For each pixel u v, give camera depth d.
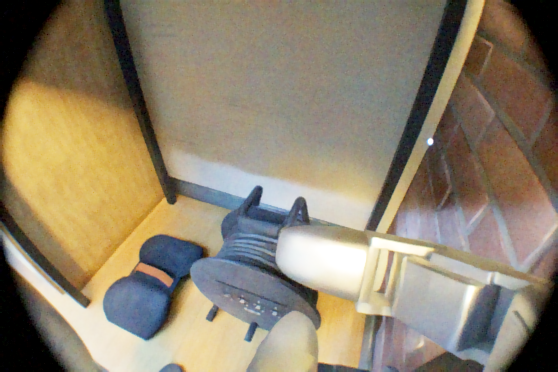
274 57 0.613
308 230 0.091
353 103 0.622
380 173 0.723
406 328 0.460
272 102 0.693
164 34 0.662
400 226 0.704
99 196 0.760
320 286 0.085
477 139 0.372
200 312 0.744
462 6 0.367
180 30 0.641
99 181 0.748
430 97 0.480
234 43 0.621
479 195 0.332
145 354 0.640
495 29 0.353
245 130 0.785
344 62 0.568
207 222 1.005
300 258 0.087
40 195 0.570
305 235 0.089
